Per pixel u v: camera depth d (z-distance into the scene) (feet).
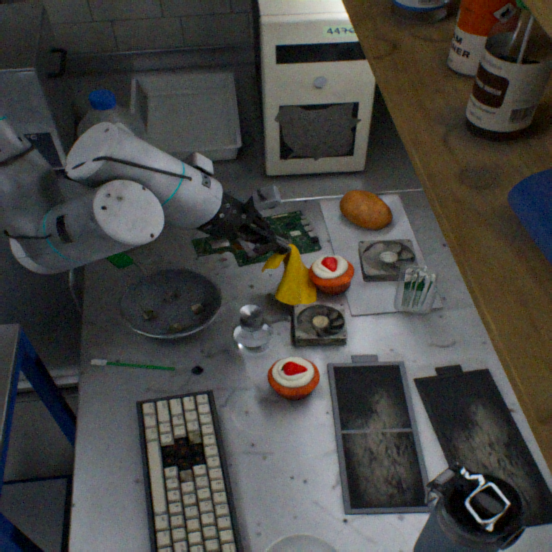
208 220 3.404
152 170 3.078
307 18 3.822
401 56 2.971
